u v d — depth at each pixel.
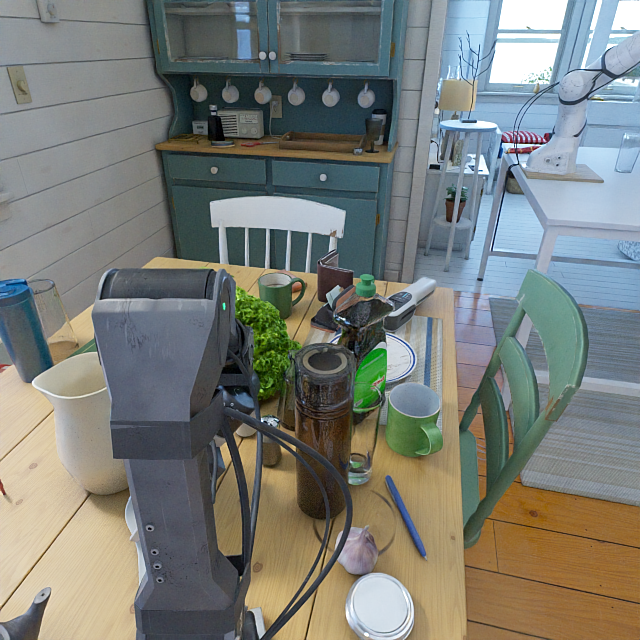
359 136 2.520
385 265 2.970
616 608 1.294
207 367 0.310
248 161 2.400
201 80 2.651
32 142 1.717
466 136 2.795
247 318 0.863
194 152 2.463
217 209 1.469
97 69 1.996
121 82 2.158
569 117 1.908
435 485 0.715
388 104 2.493
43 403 0.869
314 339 1.058
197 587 0.363
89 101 1.974
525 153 2.419
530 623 1.259
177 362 0.302
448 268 3.165
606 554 1.431
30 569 0.598
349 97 2.519
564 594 1.326
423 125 2.501
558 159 1.975
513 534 1.486
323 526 0.653
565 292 0.920
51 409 0.855
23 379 0.914
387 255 2.933
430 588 0.580
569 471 1.698
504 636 1.231
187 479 0.319
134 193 2.360
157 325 0.304
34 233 1.777
